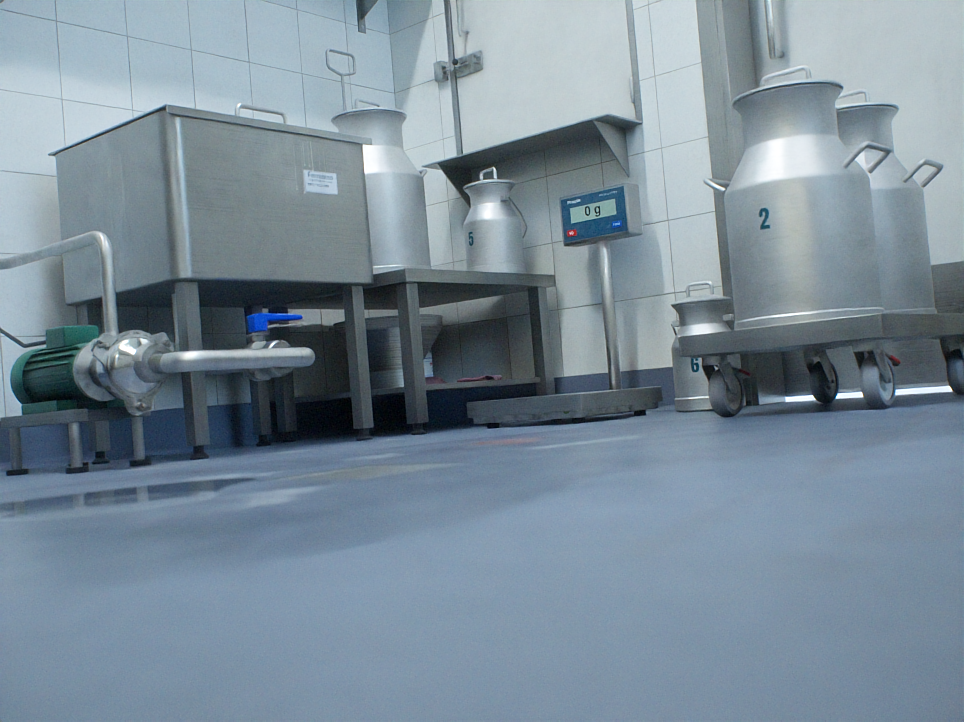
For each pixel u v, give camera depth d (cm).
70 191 256.7
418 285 286.7
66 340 225.3
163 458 260.9
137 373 208.4
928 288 230.7
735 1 294.2
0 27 267.1
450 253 354.2
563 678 32.0
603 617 40.0
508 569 52.8
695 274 295.9
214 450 291.2
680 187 298.1
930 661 30.6
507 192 320.4
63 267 260.1
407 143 365.5
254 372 233.7
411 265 299.9
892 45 275.9
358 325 269.9
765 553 51.1
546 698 30.1
